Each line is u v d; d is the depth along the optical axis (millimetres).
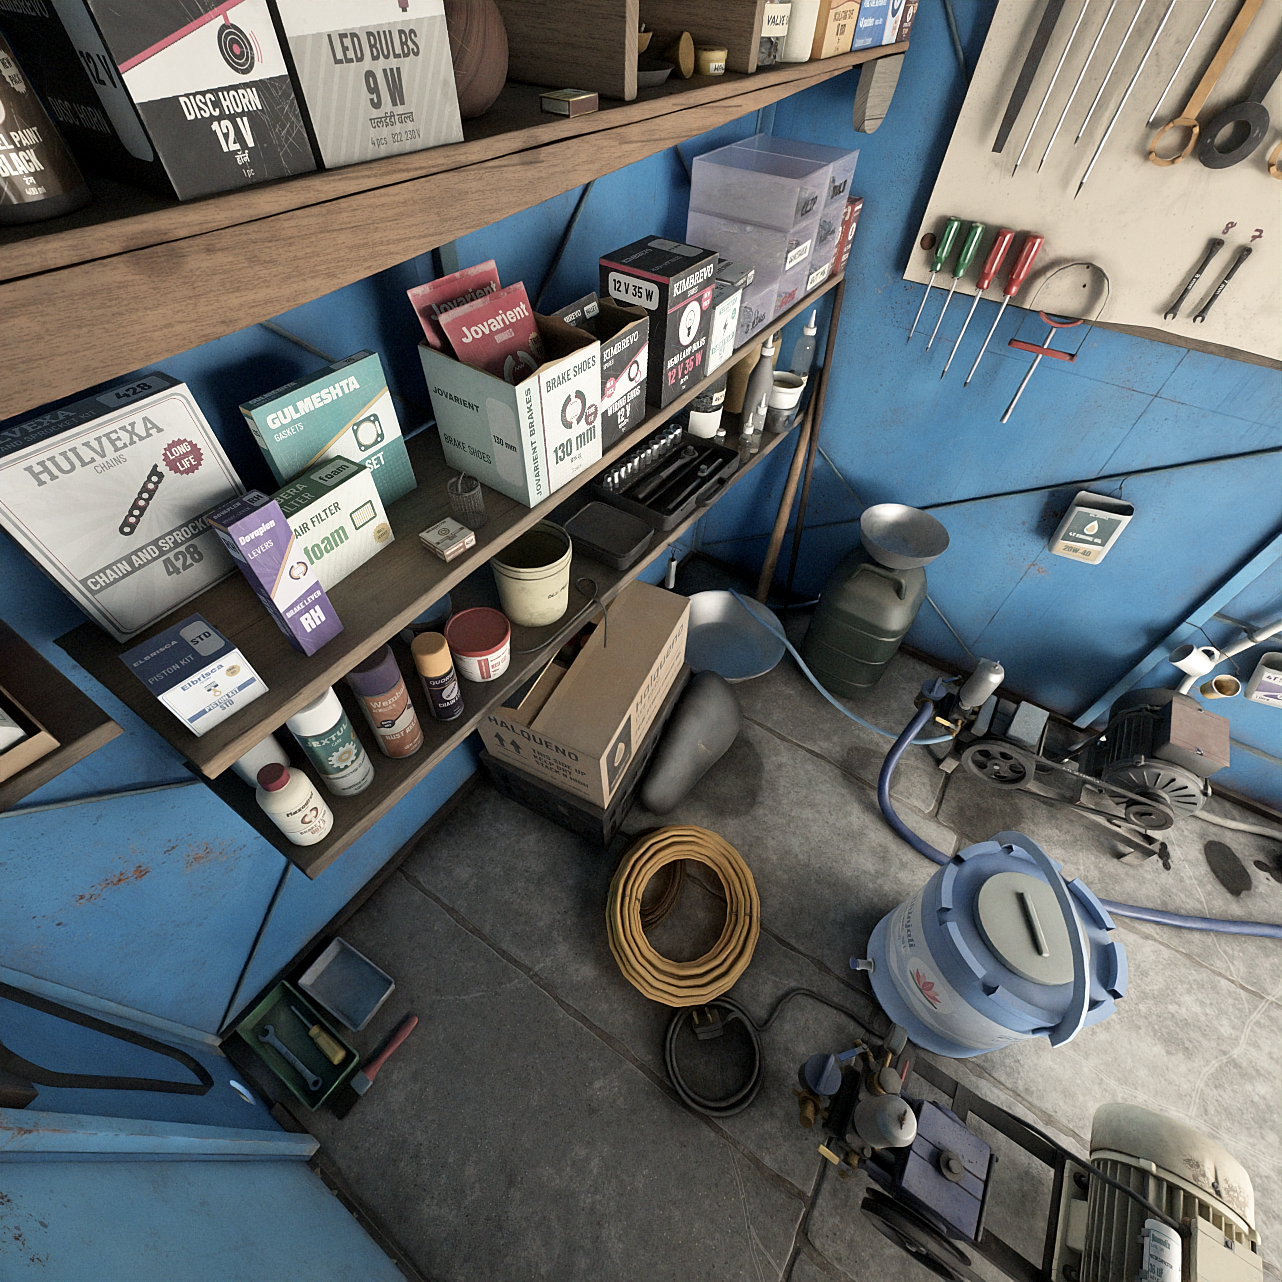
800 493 1971
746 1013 1346
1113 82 1067
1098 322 1275
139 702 608
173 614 685
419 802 1512
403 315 864
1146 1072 1322
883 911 1521
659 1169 1173
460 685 986
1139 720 1575
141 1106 822
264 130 397
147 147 359
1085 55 1066
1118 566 1574
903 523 1737
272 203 408
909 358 1547
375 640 680
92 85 350
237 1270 701
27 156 327
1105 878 1608
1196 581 1497
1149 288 1200
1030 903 1100
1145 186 1121
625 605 1412
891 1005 1315
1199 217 1107
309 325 761
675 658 1518
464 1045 1290
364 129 444
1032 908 1094
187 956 1080
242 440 755
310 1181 1083
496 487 851
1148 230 1153
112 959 947
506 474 817
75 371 365
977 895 1121
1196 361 1252
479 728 1365
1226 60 980
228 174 391
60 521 561
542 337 836
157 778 869
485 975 1379
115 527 601
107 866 866
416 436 938
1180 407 1311
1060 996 1031
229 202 387
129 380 633
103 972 944
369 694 770
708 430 1556
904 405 1623
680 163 1237
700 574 2337
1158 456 1385
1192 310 1186
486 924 1452
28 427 538
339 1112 1198
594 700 1258
